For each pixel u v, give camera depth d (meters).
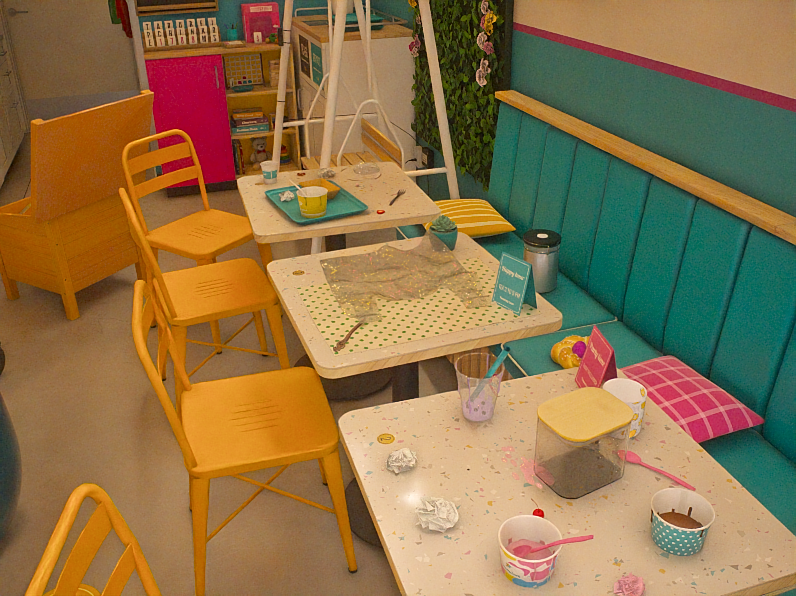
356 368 1.677
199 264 3.019
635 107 2.396
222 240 3.119
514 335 1.795
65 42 6.452
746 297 1.902
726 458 1.817
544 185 2.836
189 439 1.928
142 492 2.413
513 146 3.054
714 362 2.029
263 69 5.009
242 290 2.705
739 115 1.966
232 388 2.142
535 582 1.101
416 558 1.163
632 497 1.272
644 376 1.937
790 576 1.116
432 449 1.400
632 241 2.352
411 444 1.414
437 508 1.219
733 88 1.971
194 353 3.180
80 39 6.478
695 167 2.166
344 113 4.277
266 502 2.363
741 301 1.919
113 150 3.353
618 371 1.620
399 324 1.824
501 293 1.887
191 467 1.826
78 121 3.084
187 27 4.773
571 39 2.693
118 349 3.222
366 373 2.959
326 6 4.977
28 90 6.522
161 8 4.632
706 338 2.051
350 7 4.794
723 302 1.988
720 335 2.007
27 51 6.391
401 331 1.793
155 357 3.157
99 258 3.531
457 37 3.587
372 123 4.352
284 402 2.080
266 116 4.966
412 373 2.083
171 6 4.644
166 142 4.736
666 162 2.224
